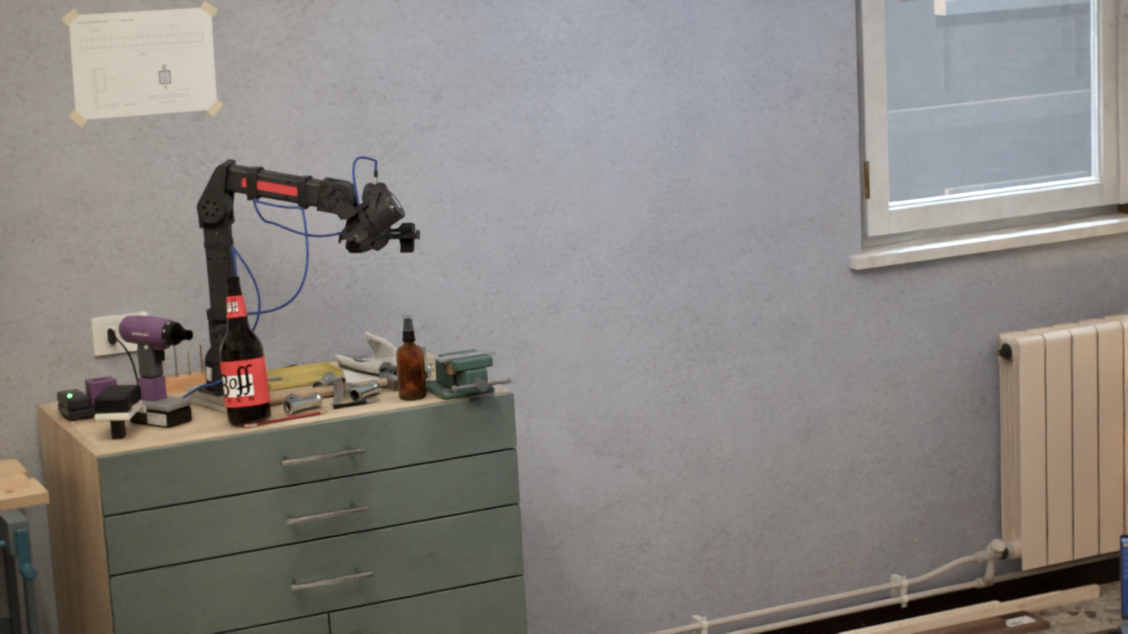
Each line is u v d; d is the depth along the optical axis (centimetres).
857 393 567.4
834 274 559.2
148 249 485.8
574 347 532.2
